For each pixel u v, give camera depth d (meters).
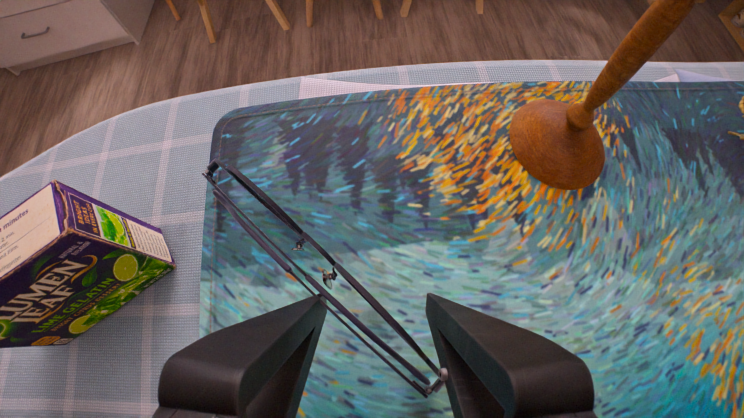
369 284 0.158
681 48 1.259
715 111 0.181
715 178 0.165
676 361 0.135
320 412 0.140
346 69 1.264
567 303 0.149
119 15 1.263
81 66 1.401
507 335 0.086
